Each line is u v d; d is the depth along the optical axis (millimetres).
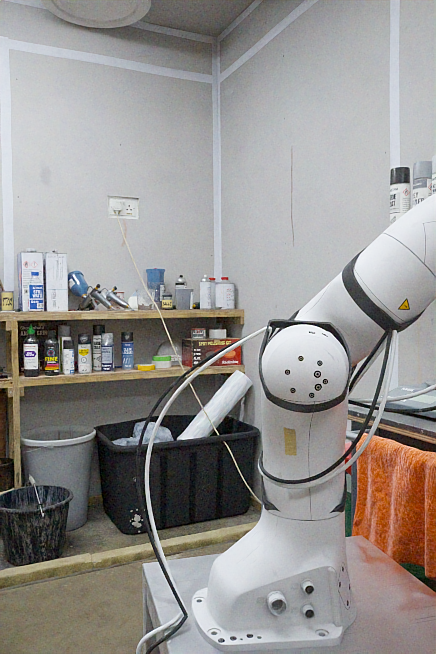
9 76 2886
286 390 646
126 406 3209
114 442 2788
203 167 3364
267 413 712
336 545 732
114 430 3130
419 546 971
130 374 2878
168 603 787
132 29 3153
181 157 3302
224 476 2887
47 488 2650
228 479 2899
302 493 716
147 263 3234
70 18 2928
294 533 719
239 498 2939
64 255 2837
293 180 2670
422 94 1935
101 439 2823
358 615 753
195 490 2824
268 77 2853
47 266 2807
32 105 2939
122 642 1895
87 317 2774
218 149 3395
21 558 2385
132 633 1946
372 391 2204
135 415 3233
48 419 3026
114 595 2202
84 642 1896
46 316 2690
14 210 2918
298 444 703
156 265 3258
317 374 636
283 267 2769
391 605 777
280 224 2784
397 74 2039
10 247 2915
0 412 2791
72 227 3047
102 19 2936
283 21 2712
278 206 2797
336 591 708
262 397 716
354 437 1116
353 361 777
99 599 2173
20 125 2917
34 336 2702
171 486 2763
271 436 724
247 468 2945
